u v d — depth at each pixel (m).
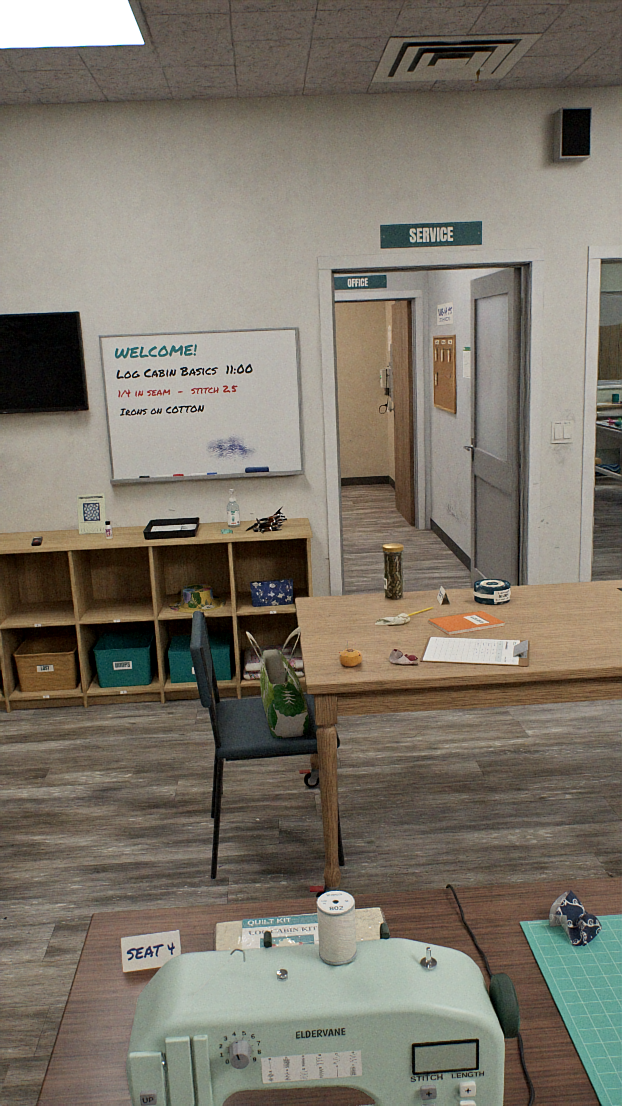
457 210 4.361
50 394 4.369
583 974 1.343
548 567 4.795
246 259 4.359
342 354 10.530
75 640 4.672
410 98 4.236
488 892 1.556
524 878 2.879
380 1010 0.889
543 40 3.558
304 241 4.355
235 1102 1.146
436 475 7.819
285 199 4.307
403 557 7.184
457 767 3.640
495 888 1.566
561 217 4.394
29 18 3.070
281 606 4.412
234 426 4.523
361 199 4.326
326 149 4.266
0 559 4.361
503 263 4.429
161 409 4.484
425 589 6.241
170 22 3.185
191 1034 0.882
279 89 4.085
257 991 0.913
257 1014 0.886
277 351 4.451
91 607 4.535
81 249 4.308
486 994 0.948
